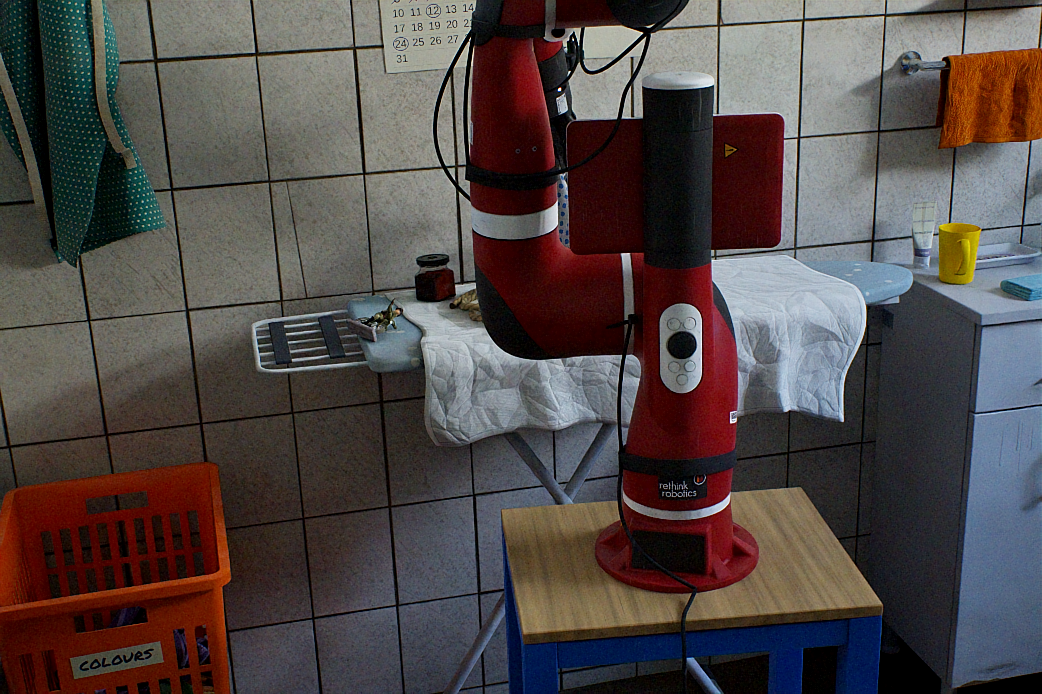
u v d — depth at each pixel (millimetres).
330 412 2304
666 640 1540
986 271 2386
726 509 1629
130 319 2170
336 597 2421
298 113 2129
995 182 2469
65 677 1864
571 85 2220
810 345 2068
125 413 2219
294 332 2076
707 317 1550
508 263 1579
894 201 2432
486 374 1923
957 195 2458
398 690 2515
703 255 1526
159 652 1889
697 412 1568
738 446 2520
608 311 1594
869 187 2411
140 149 2089
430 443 2367
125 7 2017
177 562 2326
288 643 2428
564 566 1664
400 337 1990
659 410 1576
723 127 1522
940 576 2397
